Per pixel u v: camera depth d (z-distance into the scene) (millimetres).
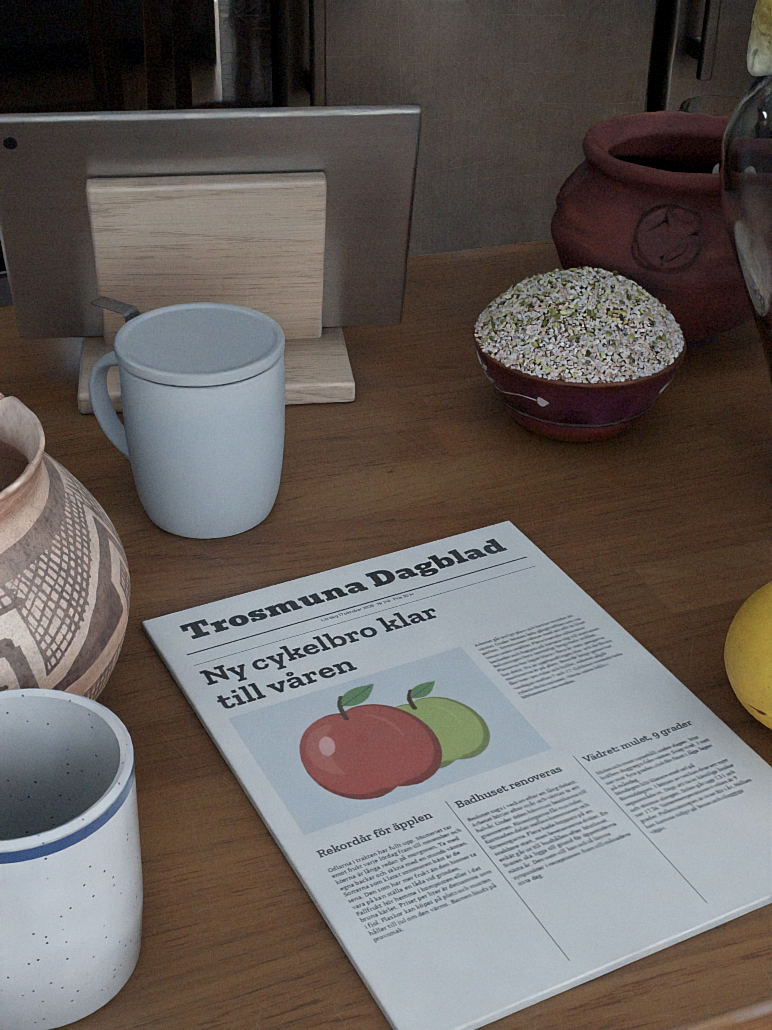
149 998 553
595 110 2339
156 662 720
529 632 737
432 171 2299
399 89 2213
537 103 2299
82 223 904
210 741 673
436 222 2346
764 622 650
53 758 565
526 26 2229
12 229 902
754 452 899
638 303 884
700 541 817
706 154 1033
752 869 606
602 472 876
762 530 827
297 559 795
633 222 943
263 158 881
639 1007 554
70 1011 537
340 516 831
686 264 931
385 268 962
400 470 874
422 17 2168
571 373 852
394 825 624
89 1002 540
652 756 662
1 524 575
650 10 2282
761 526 830
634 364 854
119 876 524
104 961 534
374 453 890
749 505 849
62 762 565
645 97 2357
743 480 871
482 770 653
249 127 863
